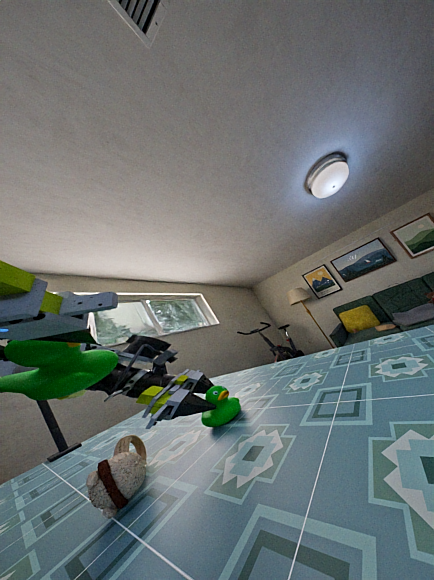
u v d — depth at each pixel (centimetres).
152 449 32.7
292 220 157.5
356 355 43.2
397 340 43.1
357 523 11.1
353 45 62.6
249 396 42.1
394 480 12.7
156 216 102.3
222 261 185.5
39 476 40.4
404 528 10.1
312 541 11.0
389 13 58.3
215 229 132.0
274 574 10.2
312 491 14.1
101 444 47.4
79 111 54.9
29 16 39.4
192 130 69.6
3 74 44.8
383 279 231.6
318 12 53.0
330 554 10.1
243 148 83.1
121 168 73.4
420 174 159.5
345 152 106.3
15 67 44.5
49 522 22.4
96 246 107.8
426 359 28.5
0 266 10.5
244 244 168.0
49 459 48.2
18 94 48.3
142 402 25.8
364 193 156.8
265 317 304.7
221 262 186.8
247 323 254.2
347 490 13.2
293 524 12.3
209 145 76.8
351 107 82.6
